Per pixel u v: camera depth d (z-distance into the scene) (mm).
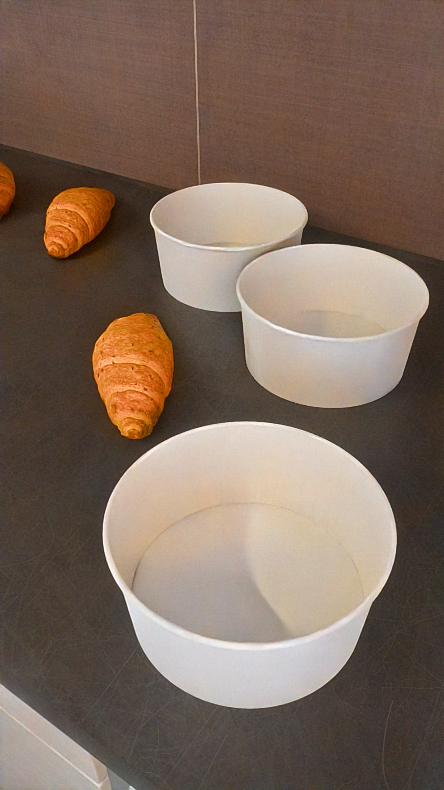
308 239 833
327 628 330
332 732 367
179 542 459
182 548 455
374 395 582
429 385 604
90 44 900
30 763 595
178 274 696
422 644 407
